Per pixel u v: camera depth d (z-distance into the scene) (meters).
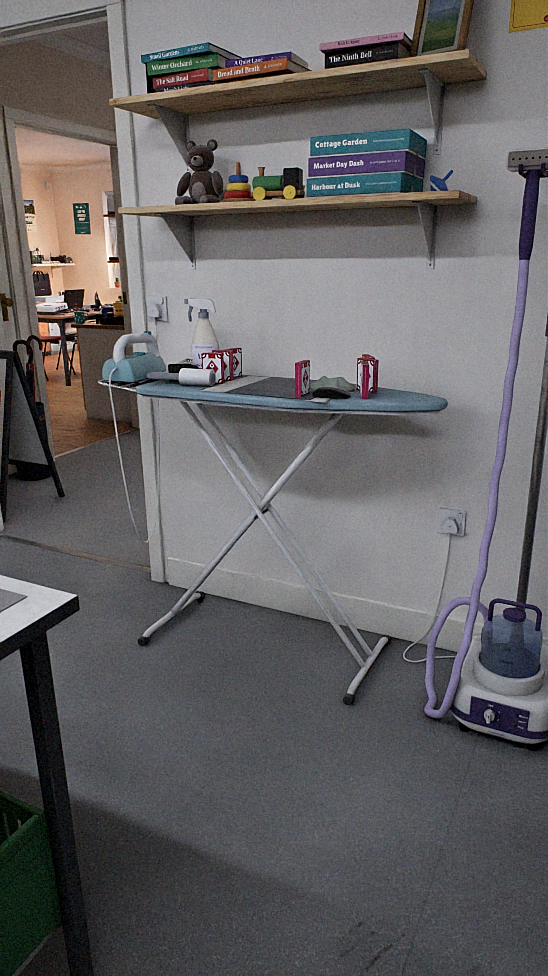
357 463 2.252
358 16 1.853
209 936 1.327
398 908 1.381
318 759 1.795
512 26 1.703
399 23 1.814
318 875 1.456
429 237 1.908
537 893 1.410
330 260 2.089
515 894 1.409
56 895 1.118
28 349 3.778
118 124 2.257
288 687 2.098
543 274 1.839
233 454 2.196
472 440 2.059
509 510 2.072
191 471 2.570
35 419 3.561
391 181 1.736
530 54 1.705
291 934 1.330
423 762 1.780
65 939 1.163
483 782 1.710
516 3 1.686
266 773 1.747
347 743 1.853
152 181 2.281
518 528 2.076
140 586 2.759
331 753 1.816
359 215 2.010
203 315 2.137
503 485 2.057
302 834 1.561
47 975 1.258
